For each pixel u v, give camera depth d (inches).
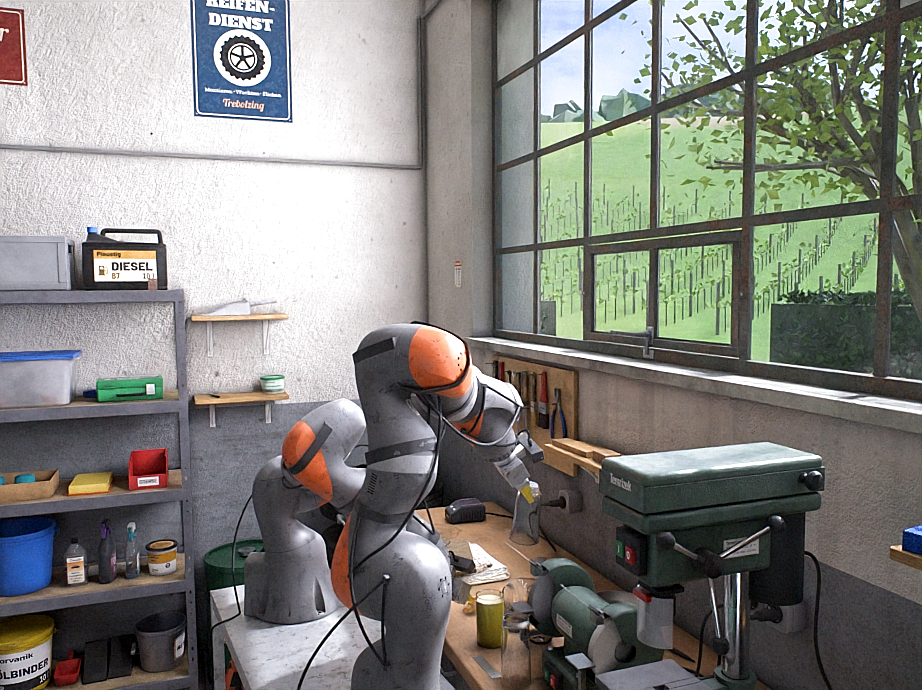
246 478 144.81
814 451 60.88
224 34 137.65
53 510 119.21
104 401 123.32
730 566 50.28
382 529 55.93
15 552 120.03
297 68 142.68
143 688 125.86
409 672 54.00
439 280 147.36
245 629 79.38
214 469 142.62
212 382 141.26
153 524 139.46
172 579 127.49
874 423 54.10
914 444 52.48
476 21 127.67
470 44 127.91
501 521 113.34
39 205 129.26
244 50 139.05
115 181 133.22
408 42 149.90
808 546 61.82
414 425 55.88
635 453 85.32
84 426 134.24
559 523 103.42
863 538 56.74
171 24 134.50
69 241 123.18
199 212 138.38
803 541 52.51
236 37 138.41
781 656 65.20
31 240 116.99
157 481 126.44
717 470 48.35
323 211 146.41
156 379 126.27
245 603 82.64
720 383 69.46
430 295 153.22
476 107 128.76
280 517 80.97
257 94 140.40
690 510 47.95
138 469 133.65
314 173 145.26
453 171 137.64
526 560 97.07
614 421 89.13
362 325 150.57
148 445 138.26
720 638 47.60
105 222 133.13
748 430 68.07
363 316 150.50
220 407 142.09
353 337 150.12
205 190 138.45
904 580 53.63
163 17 133.96
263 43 140.13
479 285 131.26
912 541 43.55
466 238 132.61
